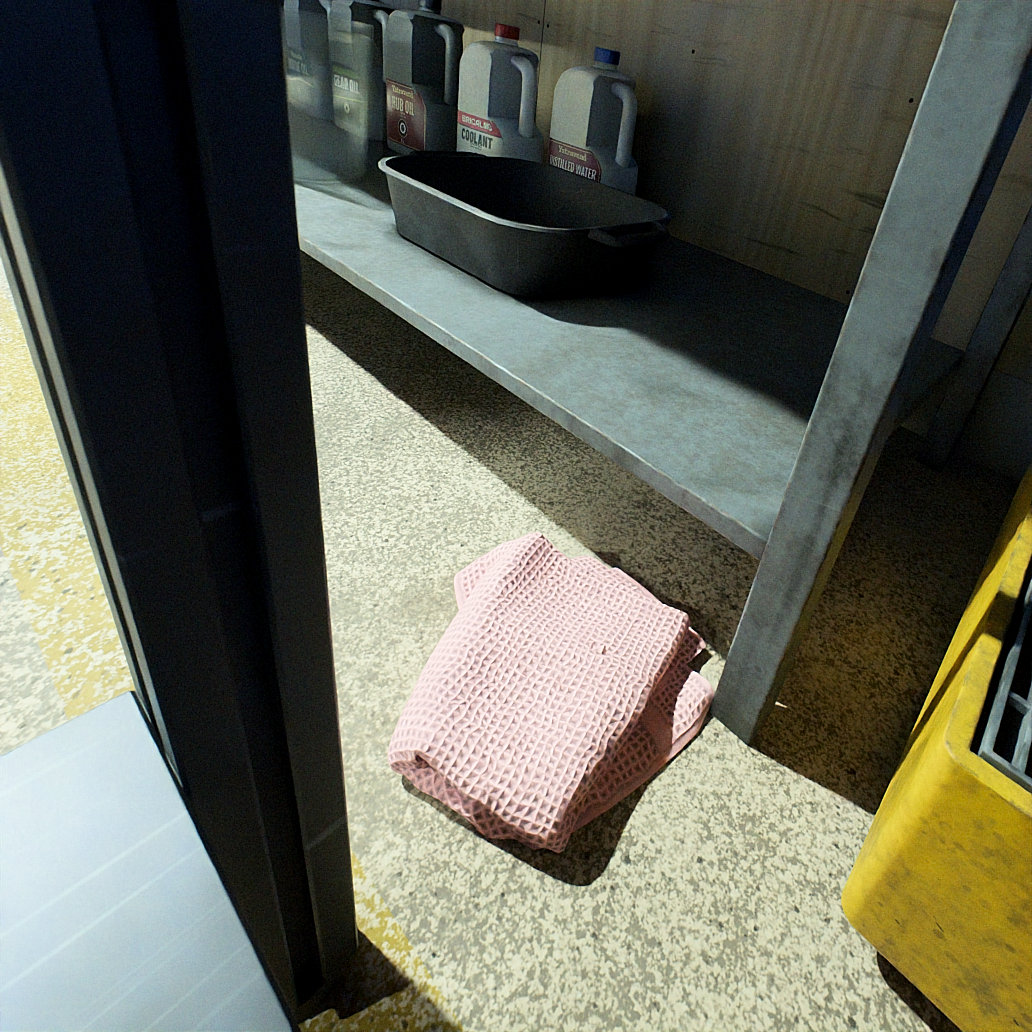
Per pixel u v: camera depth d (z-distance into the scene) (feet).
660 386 1.981
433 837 1.275
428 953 1.116
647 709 1.590
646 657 1.624
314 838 0.829
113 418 0.441
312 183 3.296
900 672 1.874
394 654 1.618
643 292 2.743
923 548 2.433
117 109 0.377
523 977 1.111
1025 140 2.669
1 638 1.466
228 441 0.549
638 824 1.368
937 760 0.984
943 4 2.734
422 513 2.092
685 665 1.743
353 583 1.790
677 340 2.337
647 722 1.558
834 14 3.030
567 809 1.262
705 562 2.137
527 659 1.526
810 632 1.947
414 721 1.334
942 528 2.575
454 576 1.881
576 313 2.387
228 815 0.689
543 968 1.127
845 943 1.246
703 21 3.476
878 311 1.080
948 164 0.953
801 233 3.424
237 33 0.405
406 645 1.647
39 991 0.487
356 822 1.273
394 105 4.236
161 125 0.422
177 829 0.594
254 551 0.595
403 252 2.626
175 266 0.463
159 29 0.401
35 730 1.311
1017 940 0.958
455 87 4.072
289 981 0.927
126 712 0.677
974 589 2.060
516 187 3.393
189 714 0.594
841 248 3.302
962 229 0.976
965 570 2.361
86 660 1.457
